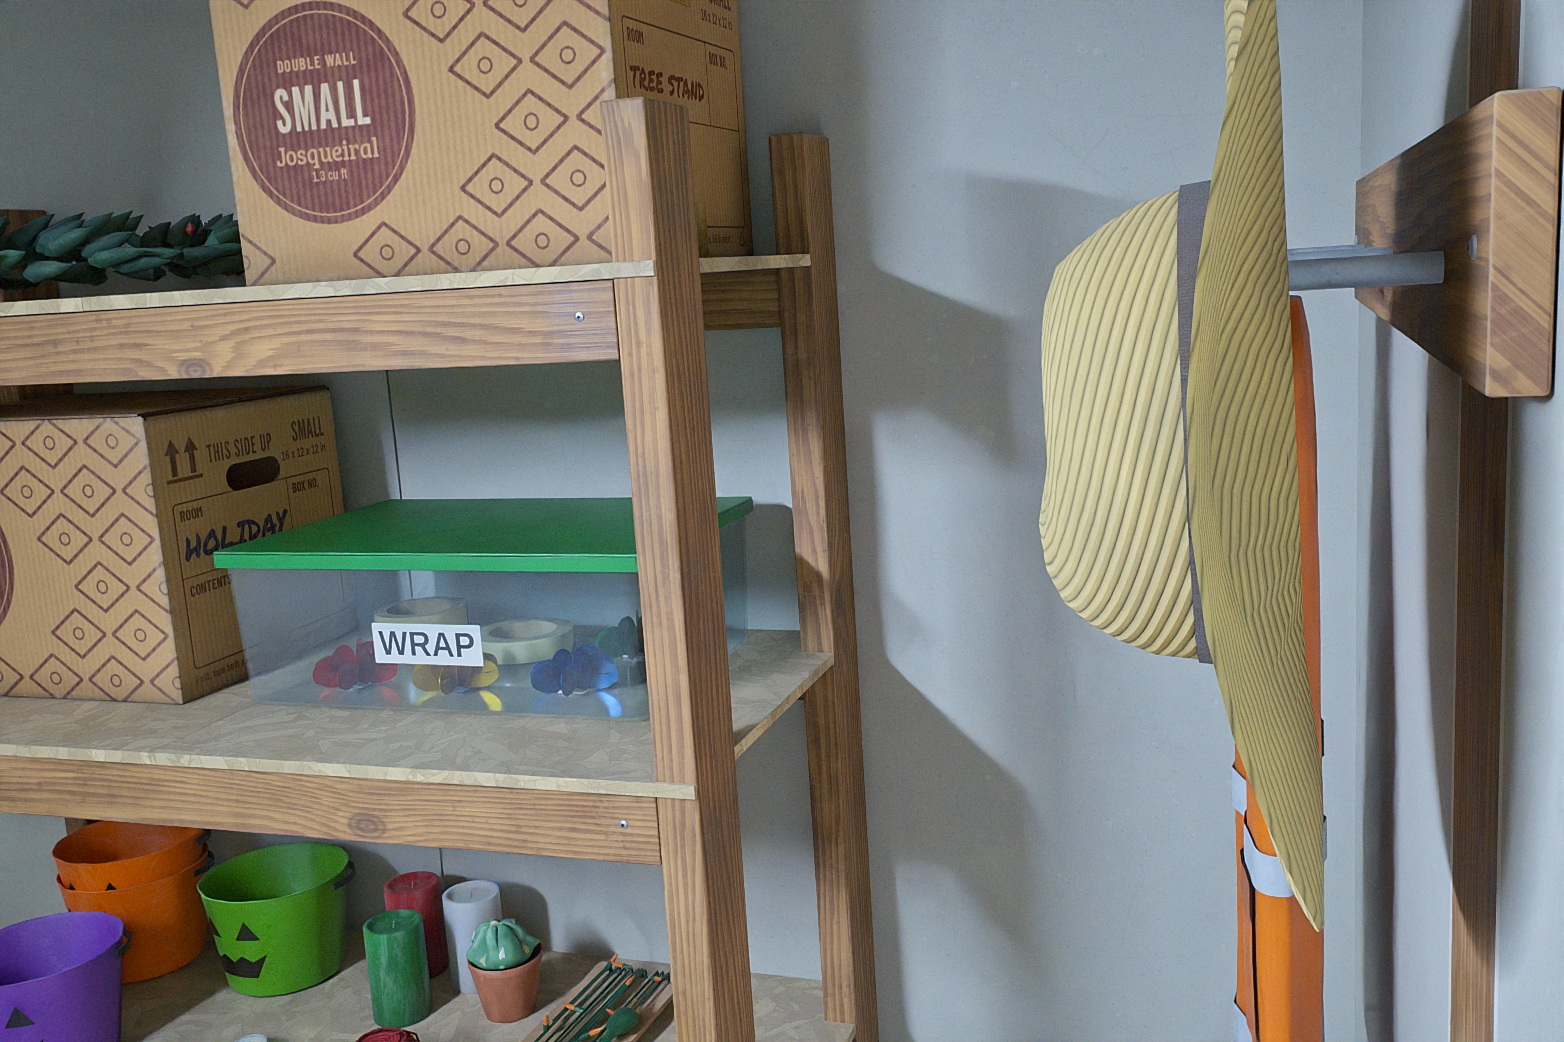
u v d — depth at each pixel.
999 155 1.449
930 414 1.522
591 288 1.099
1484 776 0.571
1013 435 1.498
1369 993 1.263
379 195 1.286
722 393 1.595
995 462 1.509
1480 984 0.587
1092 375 0.520
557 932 1.804
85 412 1.476
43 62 1.808
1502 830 0.528
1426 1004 0.794
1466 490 0.619
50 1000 1.544
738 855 1.237
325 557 1.379
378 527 1.505
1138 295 0.515
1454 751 0.664
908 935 1.646
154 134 1.775
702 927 1.172
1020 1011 1.618
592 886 1.774
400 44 1.251
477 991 1.642
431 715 1.381
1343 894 1.476
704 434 1.165
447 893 1.723
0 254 1.332
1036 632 1.530
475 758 1.247
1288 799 0.464
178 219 1.787
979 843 1.596
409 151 1.268
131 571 1.461
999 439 1.503
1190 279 0.504
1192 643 0.548
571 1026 1.584
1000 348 1.485
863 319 1.527
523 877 1.805
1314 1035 0.951
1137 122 1.401
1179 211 0.528
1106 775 1.534
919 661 1.579
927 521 1.546
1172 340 0.501
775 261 1.337
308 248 1.323
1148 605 0.535
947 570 1.549
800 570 1.505
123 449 1.435
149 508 1.438
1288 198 1.370
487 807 1.221
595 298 1.100
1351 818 1.459
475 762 1.236
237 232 1.511
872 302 1.520
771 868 1.688
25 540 1.499
